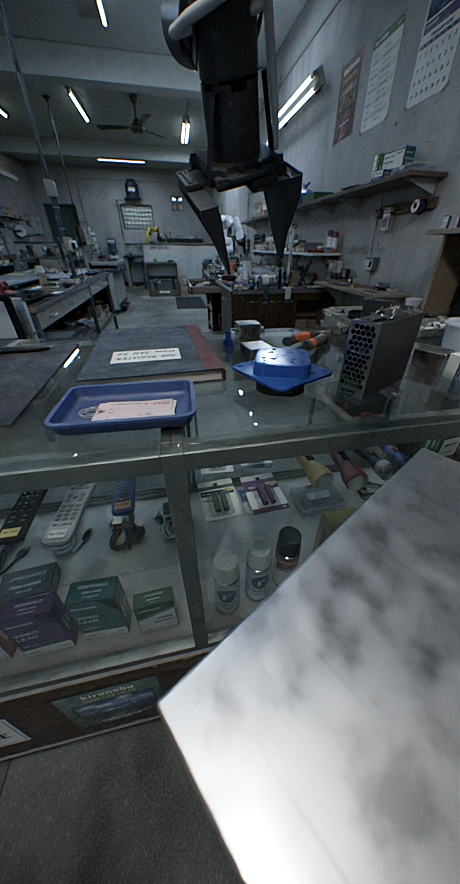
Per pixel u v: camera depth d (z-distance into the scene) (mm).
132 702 650
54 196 2615
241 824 108
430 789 115
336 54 2215
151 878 597
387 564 196
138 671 572
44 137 5777
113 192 8160
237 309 2472
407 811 110
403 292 1828
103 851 624
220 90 264
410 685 142
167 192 8399
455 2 1337
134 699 643
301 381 379
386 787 115
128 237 8775
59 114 4772
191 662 601
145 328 644
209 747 124
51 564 691
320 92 2479
